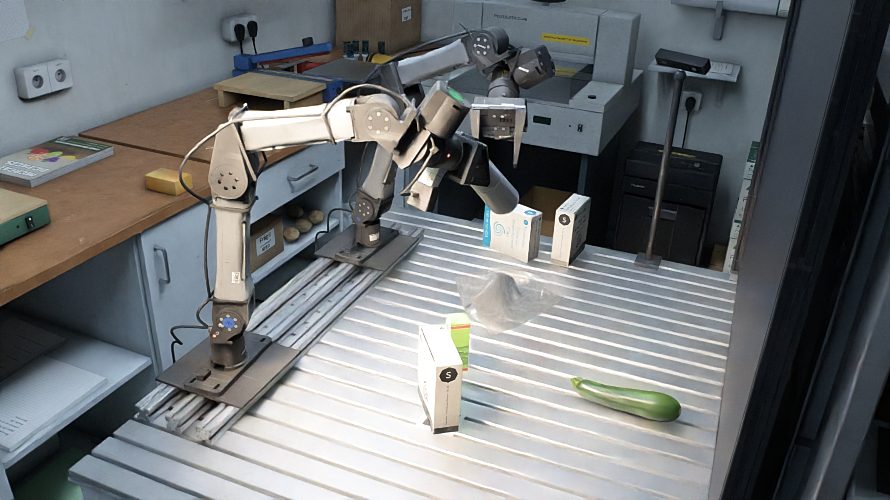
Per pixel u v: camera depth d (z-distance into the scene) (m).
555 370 1.454
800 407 0.695
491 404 1.354
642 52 3.415
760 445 0.675
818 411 0.698
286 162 2.348
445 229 2.004
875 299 0.548
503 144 3.741
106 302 1.980
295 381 1.392
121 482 1.144
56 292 2.056
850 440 0.573
